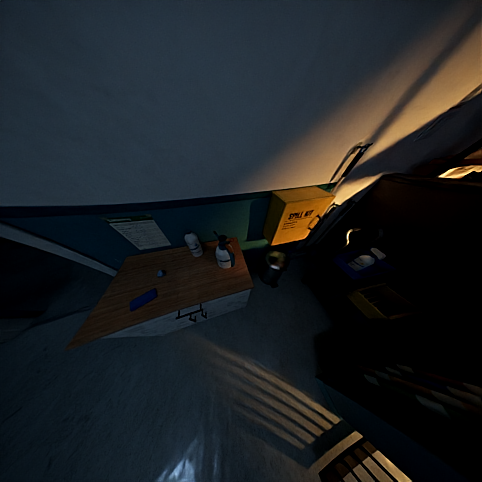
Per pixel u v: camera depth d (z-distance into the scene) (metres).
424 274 0.900
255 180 0.685
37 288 1.502
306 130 0.580
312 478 0.802
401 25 0.485
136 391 0.958
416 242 0.891
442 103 0.708
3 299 1.445
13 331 1.220
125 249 0.807
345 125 0.620
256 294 1.408
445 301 0.873
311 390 0.957
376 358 0.870
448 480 0.500
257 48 0.404
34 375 1.066
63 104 0.397
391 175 0.934
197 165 0.555
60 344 1.161
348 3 0.420
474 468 0.478
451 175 1.200
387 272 0.954
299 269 1.664
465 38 0.571
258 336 1.137
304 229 0.902
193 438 0.845
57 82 0.377
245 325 1.193
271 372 0.995
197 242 0.752
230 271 0.761
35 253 1.842
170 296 0.649
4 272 1.654
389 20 0.468
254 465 0.806
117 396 0.954
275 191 0.767
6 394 1.031
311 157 0.681
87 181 0.515
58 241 0.672
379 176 0.955
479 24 0.561
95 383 1.001
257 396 0.926
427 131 0.786
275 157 0.624
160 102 0.415
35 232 0.621
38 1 0.330
